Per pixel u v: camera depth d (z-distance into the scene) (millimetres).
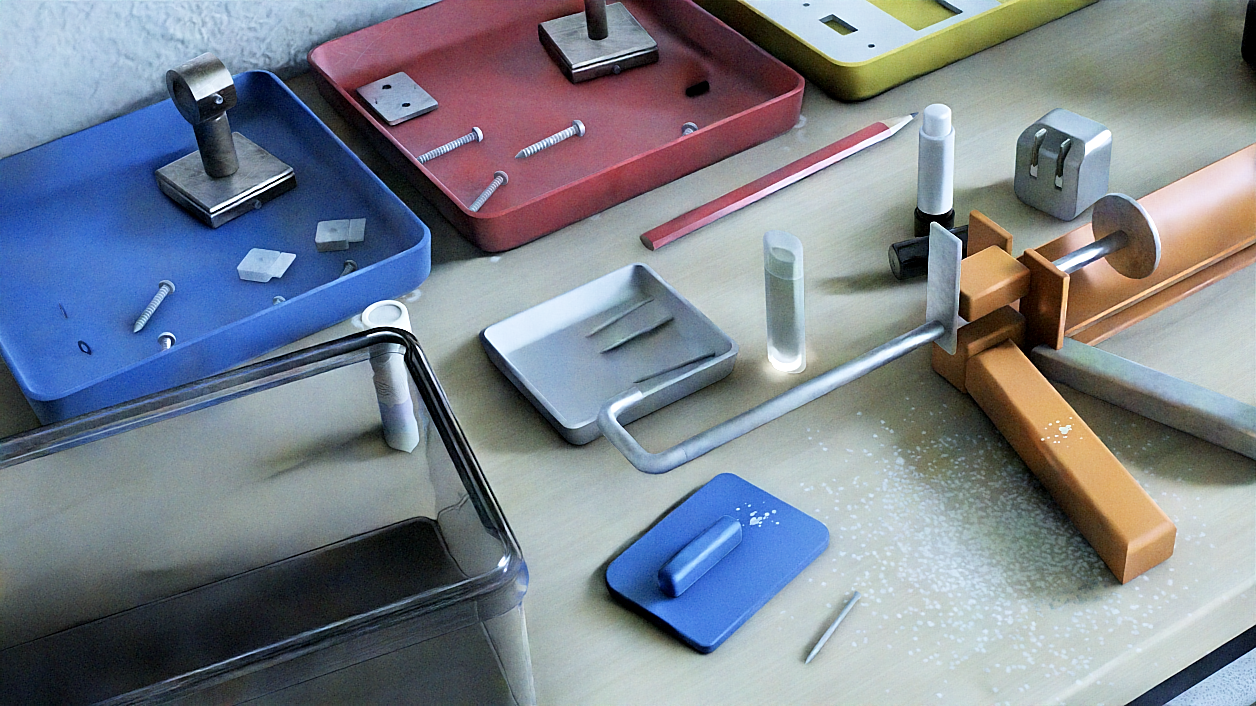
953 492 760
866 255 889
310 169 981
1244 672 1291
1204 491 749
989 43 1020
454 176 965
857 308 858
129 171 993
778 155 962
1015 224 899
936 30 1033
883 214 914
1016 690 678
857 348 836
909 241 864
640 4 1083
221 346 843
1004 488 759
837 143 955
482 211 938
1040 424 753
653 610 715
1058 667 685
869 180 938
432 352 858
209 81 922
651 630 714
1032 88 993
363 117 975
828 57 980
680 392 812
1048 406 761
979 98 989
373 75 1051
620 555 740
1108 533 709
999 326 796
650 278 867
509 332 848
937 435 787
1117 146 944
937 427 791
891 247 866
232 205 944
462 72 1047
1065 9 1040
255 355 859
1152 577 715
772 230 911
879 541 742
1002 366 782
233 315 887
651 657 704
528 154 970
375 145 982
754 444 792
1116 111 969
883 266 882
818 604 718
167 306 896
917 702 677
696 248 905
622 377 828
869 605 715
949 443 783
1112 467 731
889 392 811
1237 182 887
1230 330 825
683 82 1020
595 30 1034
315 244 927
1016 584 718
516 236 906
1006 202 914
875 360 771
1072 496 729
